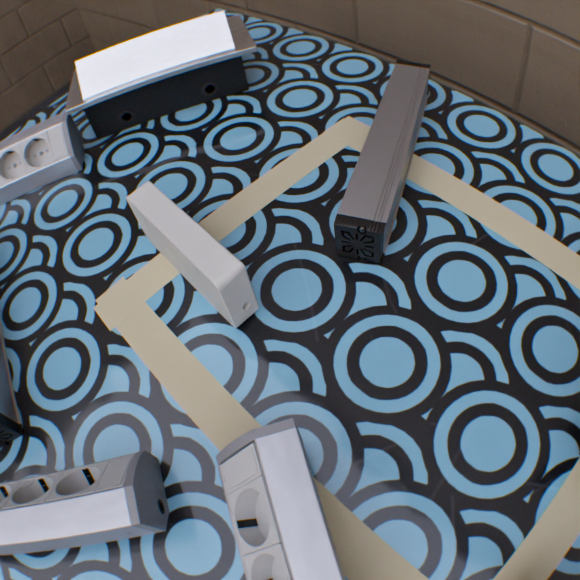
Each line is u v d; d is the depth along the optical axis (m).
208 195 0.508
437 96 0.564
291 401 0.371
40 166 0.544
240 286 0.376
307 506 0.266
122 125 0.598
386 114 0.482
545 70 0.675
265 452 0.288
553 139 0.764
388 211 0.407
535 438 0.326
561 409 0.334
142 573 0.305
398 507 0.316
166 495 0.339
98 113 0.570
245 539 0.286
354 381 0.374
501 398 0.348
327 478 0.334
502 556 0.282
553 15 0.583
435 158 0.499
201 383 0.388
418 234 0.445
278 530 0.261
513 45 0.690
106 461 0.327
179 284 0.447
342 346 0.392
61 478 0.314
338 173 0.502
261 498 0.305
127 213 0.511
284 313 0.416
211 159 0.541
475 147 0.504
